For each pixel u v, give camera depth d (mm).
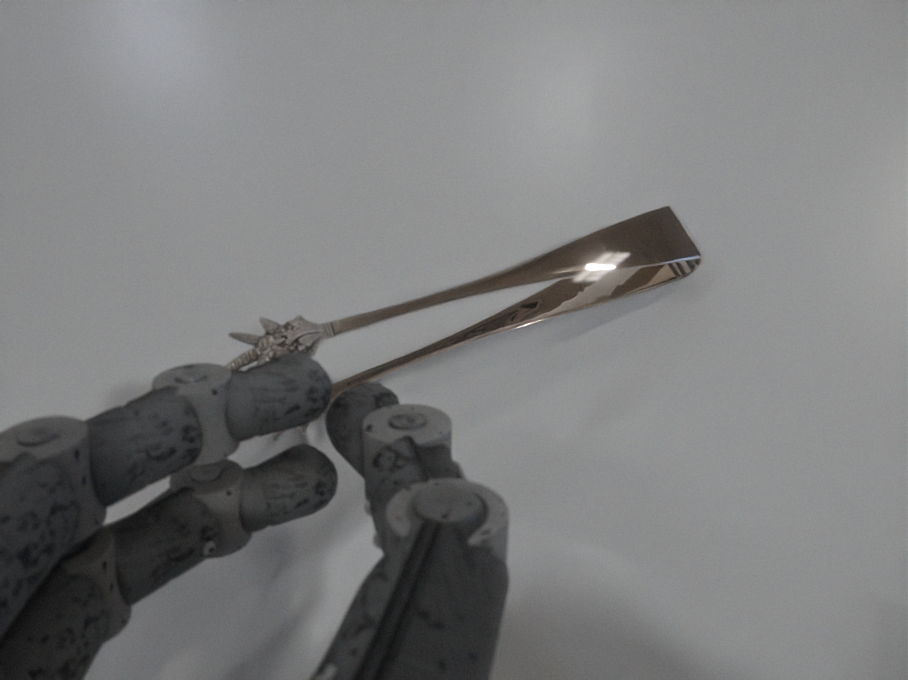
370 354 187
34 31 249
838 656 150
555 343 184
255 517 125
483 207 200
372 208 203
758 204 193
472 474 174
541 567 164
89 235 210
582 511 168
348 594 166
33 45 246
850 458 166
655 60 214
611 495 169
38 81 238
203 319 196
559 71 215
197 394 112
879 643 149
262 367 123
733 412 173
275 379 122
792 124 201
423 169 206
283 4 237
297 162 211
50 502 86
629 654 155
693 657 154
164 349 194
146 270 203
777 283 184
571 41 219
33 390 193
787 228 189
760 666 151
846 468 165
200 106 224
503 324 184
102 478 98
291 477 129
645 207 195
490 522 92
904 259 183
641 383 178
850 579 155
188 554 114
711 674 152
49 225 213
